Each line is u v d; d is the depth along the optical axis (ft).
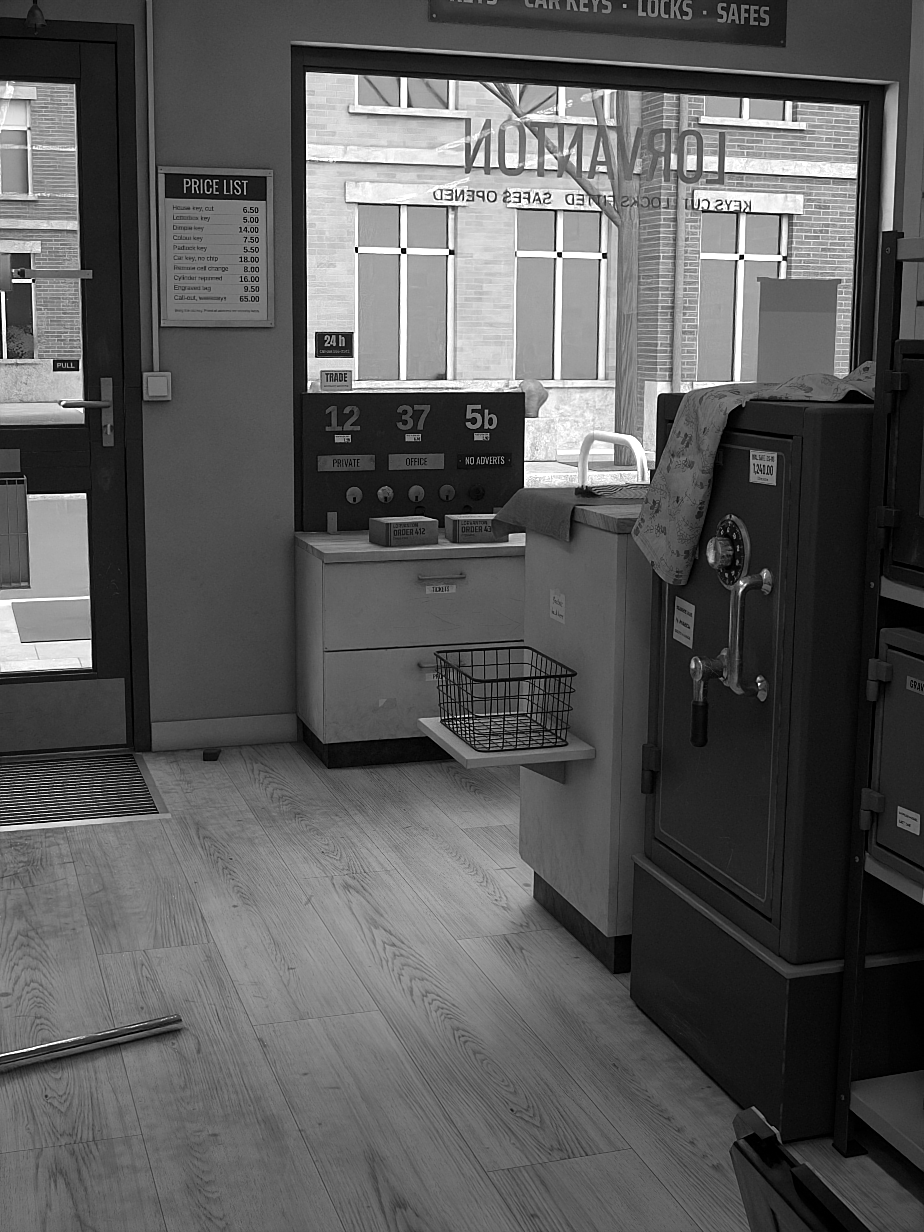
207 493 15.555
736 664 8.079
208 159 15.023
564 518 10.553
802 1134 8.184
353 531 16.236
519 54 15.780
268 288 15.365
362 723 15.095
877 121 17.429
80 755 15.589
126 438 15.225
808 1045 8.100
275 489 15.758
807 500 7.675
